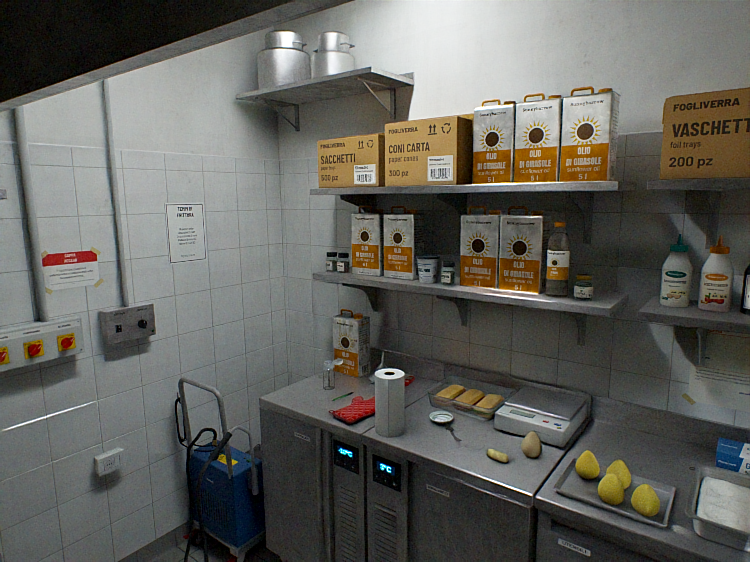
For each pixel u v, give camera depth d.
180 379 2.395
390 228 2.231
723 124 1.403
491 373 2.231
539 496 1.484
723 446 1.635
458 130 1.913
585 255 1.947
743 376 1.688
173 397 2.501
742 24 1.572
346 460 1.975
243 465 2.388
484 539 1.610
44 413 2.039
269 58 2.441
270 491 2.273
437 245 2.344
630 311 1.876
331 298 2.807
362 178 2.201
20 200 1.908
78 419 2.148
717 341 1.719
